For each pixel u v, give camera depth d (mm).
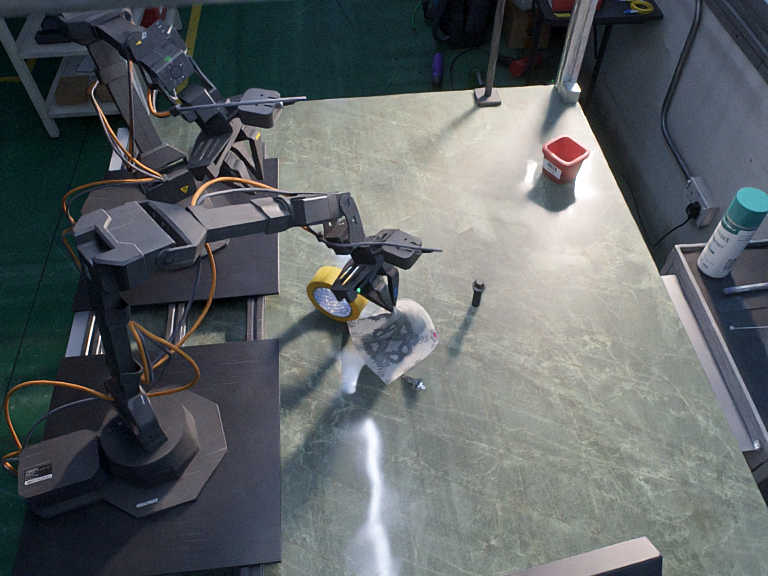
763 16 1770
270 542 911
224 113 843
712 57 1979
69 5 62
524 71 3042
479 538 951
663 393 1099
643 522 965
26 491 900
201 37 3298
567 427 1061
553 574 500
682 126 2192
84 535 915
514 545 944
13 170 2678
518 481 1004
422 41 3275
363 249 952
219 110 839
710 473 1011
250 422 1026
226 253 1244
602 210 1368
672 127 2260
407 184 1415
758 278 1319
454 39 3182
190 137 1513
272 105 819
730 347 1216
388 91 3013
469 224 1342
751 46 1780
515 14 3122
